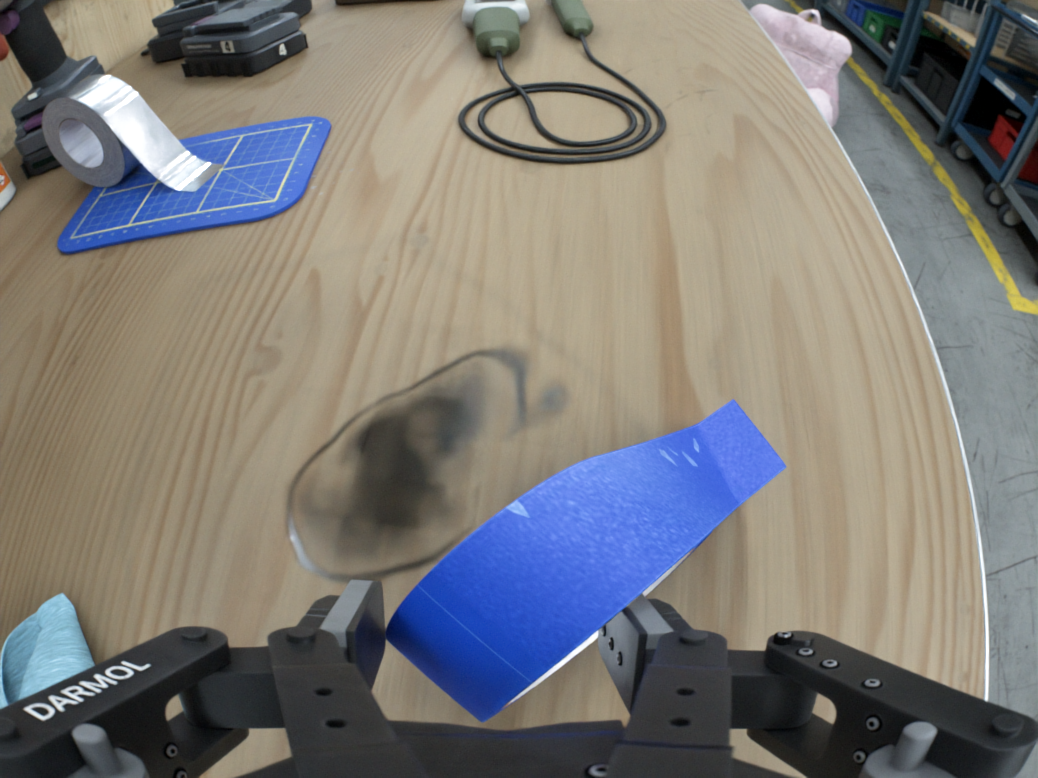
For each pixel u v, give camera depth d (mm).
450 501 214
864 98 2293
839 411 236
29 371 247
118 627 177
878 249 297
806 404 238
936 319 1453
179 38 474
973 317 1465
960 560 195
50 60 309
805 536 205
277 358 250
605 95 382
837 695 77
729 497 203
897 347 257
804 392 241
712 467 213
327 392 240
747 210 311
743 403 238
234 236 300
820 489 216
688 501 157
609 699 172
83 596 182
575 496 133
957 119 1872
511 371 246
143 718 62
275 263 285
